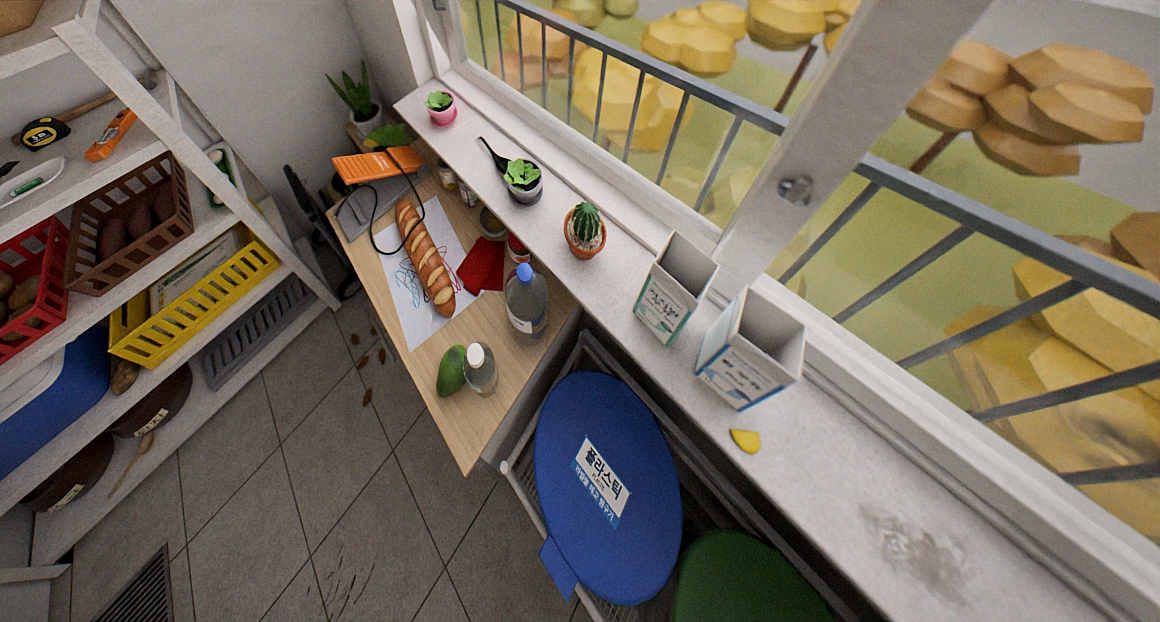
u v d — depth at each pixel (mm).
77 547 1054
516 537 1001
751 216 515
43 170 782
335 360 1379
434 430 1196
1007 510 412
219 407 1239
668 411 872
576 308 892
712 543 629
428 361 771
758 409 536
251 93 1314
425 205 1066
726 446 510
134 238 992
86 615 952
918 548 420
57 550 986
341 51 1526
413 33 1121
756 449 501
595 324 979
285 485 1126
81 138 859
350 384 1316
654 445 735
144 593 975
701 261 543
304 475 1140
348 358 1380
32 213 709
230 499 1112
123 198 1110
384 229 1020
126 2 979
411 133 1651
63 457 911
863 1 363
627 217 779
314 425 1235
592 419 776
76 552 1046
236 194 1009
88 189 763
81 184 751
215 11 1141
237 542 1040
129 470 1100
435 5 1042
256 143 1394
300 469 1152
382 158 1082
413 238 943
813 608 564
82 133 873
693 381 571
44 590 980
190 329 1086
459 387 701
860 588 406
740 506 654
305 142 1554
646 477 701
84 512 1042
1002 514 421
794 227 469
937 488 454
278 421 1252
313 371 1358
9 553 960
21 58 628
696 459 710
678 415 838
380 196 1092
